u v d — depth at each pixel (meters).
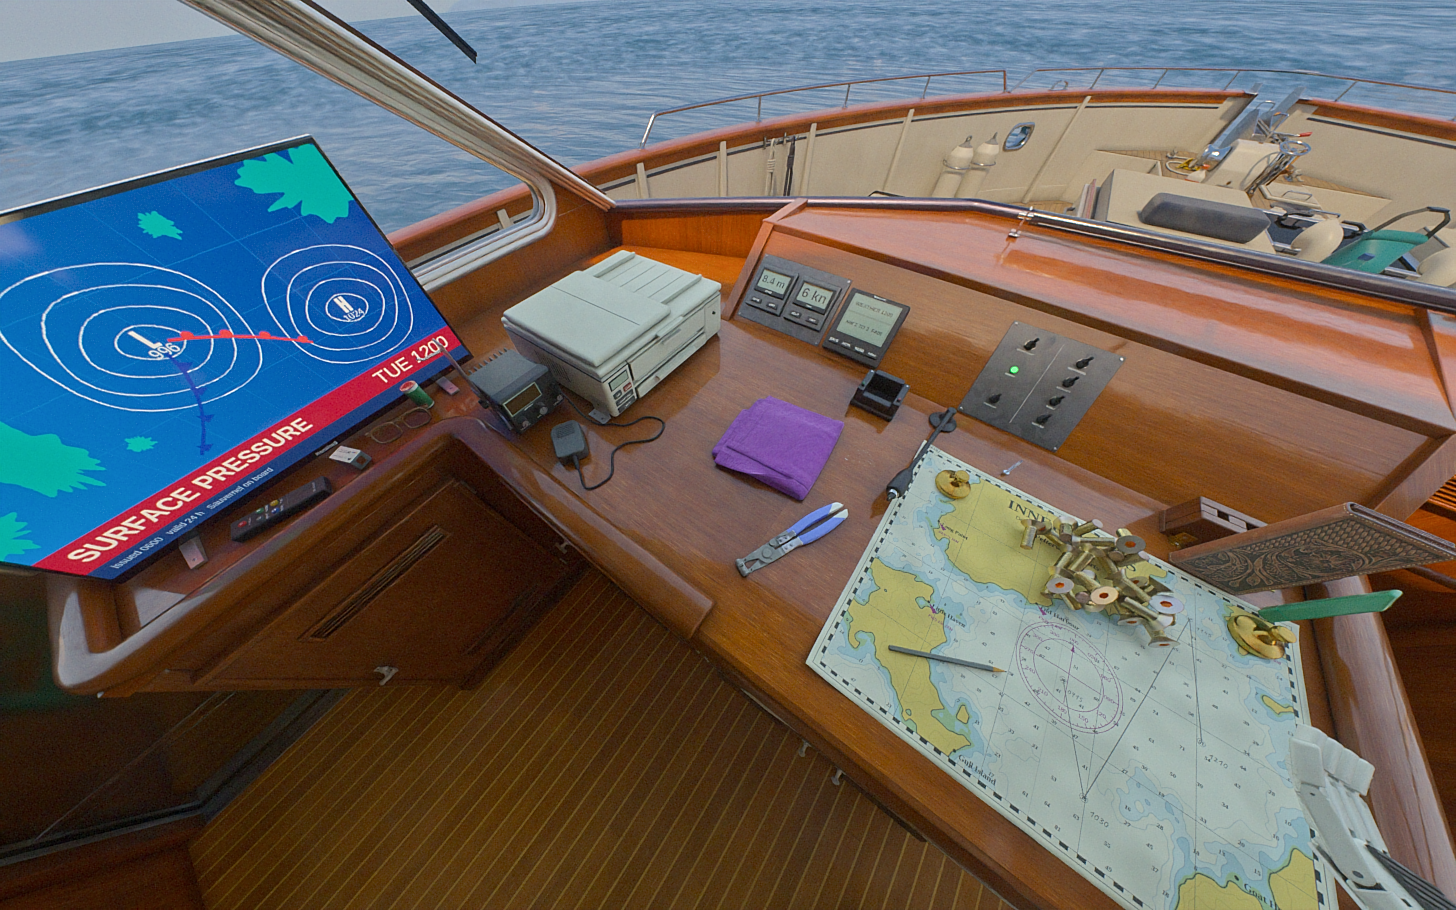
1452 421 0.427
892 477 0.608
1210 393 0.529
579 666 1.235
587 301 0.686
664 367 0.730
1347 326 0.526
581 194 0.967
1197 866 0.328
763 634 0.473
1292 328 0.535
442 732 1.125
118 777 0.807
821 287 0.773
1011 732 0.400
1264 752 0.376
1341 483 0.474
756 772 1.054
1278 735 0.384
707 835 0.974
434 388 0.774
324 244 0.522
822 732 0.410
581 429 0.666
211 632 0.508
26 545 0.427
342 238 0.535
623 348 0.624
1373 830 0.243
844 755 0.403
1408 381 0.464
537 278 1.022
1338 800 0.247
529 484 0.584
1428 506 0.631
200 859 0.946
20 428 0.386
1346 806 0.248
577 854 0.955
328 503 0.573
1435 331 0.492
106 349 0.410
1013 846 0.345
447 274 0.828
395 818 1.001
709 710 1.152
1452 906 0.210
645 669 1.226
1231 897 0.315
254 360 0.522
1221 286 0.600
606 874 0.931
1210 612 0.464
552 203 0.940
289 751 1.095
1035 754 0.385
